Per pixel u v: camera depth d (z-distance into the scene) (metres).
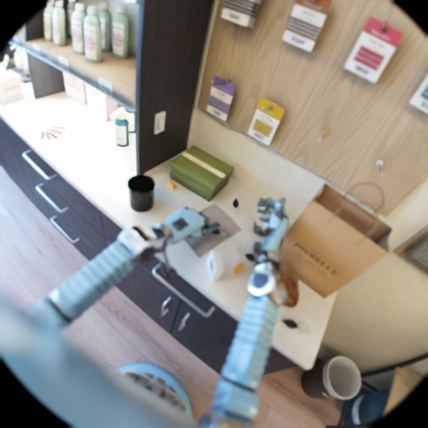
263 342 0.416
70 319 0.398
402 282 0.808
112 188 0.805
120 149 0.954
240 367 0.387
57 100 1.096
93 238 1.038
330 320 1.150
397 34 0.435
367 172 0.675
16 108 0.981
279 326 0.623
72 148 0.890
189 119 0.938
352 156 0.677
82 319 1.224
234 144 0.910
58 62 0.784
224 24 0.668
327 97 0.630
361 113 0.602
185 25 0.624
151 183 0.755
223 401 0.341
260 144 0.848
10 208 1.541
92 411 0.064
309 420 1.128
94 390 0.079
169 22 0.574
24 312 0.112
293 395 1.210
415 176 0.601
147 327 1.290
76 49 0.801
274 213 0.604
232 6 0.566
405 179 0.621
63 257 1.427
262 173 0.910
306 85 0.643
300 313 0.662
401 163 0.607
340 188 0.751
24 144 0.947
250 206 0.913
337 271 0.630
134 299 1.222
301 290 0.715
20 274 1.278
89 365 0.105
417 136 0.550
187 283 0.710
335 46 0.550
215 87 0.767
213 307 0.697
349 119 0.628
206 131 0.952
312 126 0.697
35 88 1.025
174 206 0.819
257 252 0.469
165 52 0.629
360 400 1.105
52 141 0.890
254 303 0.463
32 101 1.046
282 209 0.638
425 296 0.777
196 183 0.848
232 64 0.727
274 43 0.626
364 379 1.256
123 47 0.837
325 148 0.711
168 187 0.874
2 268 1.263
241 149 0.905
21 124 0.914
